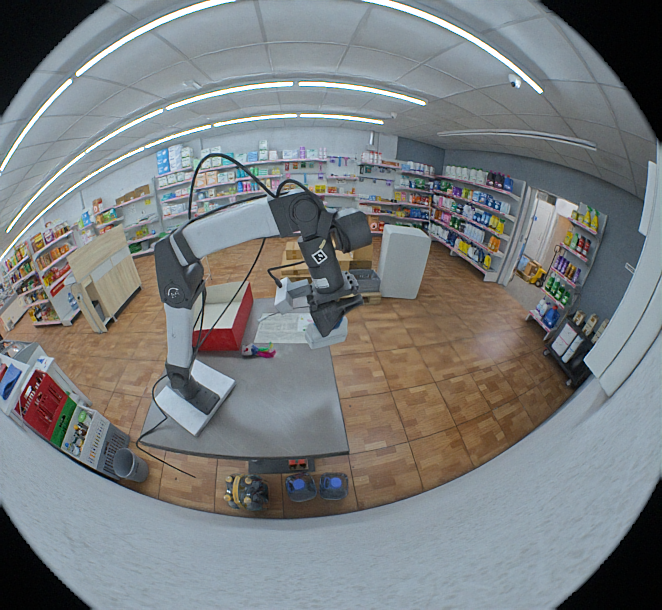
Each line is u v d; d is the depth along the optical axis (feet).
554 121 1.775
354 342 6.724
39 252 3.534
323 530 0.988
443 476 3.265
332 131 11.924
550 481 0.200
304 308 2.914
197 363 1.988
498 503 0.323
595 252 3.567
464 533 0.246
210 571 0.174
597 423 0.214
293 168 12.997
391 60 2.677
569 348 4.479
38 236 3.274
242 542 0.544
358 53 2.580
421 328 7.301
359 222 1.063
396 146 12.595
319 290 1.256
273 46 2.208
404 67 2.892
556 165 4.334
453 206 12.445
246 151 12.049
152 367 5.344
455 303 8.710
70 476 0.379
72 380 3.977
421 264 7.761
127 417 3.790
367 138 12.403
